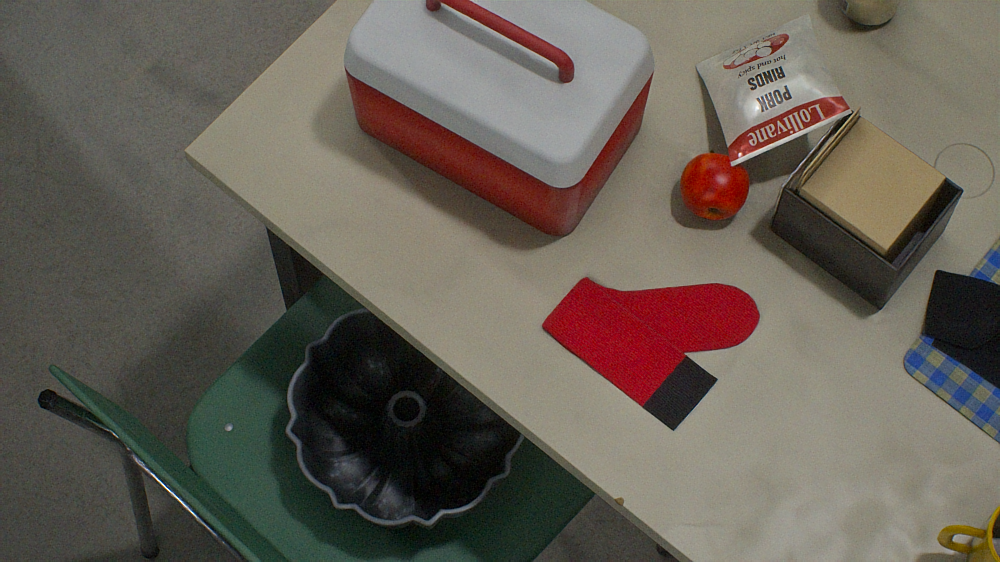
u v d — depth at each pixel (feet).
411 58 6.318
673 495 6.350
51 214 9.393
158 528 8.807
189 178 9.465
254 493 7.354
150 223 9.375
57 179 9.463
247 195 6.750
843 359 6.527
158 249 9.324
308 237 6.691
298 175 6.779
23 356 9.117
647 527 6.325
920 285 6.629
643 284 6.628
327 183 6.768
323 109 6.876
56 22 9.793
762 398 6.475
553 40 6.344
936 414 6.455
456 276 6.638
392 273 6.641
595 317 6.563
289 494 7.352
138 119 9.586
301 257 7.557
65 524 8.812
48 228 9.365
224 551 8.769
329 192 6.755
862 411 6.458
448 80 6.288
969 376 6.496
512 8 6.389
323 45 6.972
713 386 6.491
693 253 6.671
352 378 7.471
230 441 7.430
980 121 6.866
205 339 9.152
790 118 6.542
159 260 9.303
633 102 6.437
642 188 6.763
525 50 6.330
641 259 6.663
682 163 6.799
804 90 6.561
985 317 6.546
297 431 7.186
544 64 6.311
